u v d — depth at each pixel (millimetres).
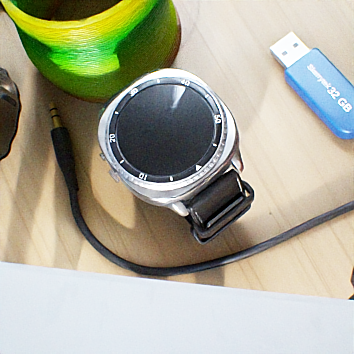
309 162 316
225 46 339
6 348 86
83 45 290
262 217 311
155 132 269
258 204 313
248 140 323
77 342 90
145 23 296
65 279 107
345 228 305
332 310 108
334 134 318
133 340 92
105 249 312
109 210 321
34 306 98
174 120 270
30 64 349
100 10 354
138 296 105
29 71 348
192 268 304
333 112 313
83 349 88
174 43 335
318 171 314
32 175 331
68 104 340
